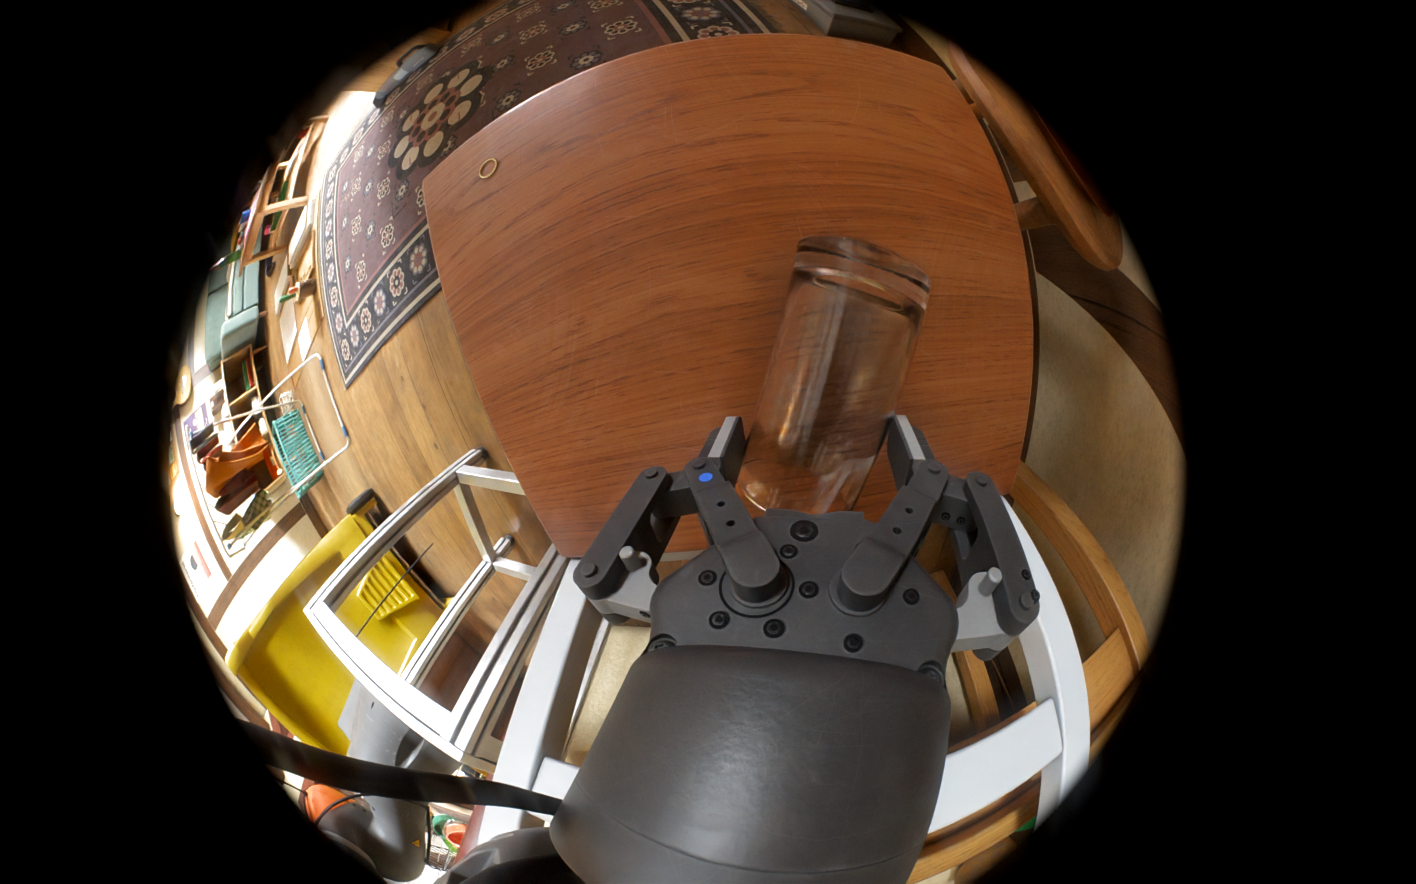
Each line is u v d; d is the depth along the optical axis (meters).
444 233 0.141
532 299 0.165
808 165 0.103
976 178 0.067
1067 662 0.052
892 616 0.056
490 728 0.244
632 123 0.101
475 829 0.350
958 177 0.073
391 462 0.944
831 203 0.113
